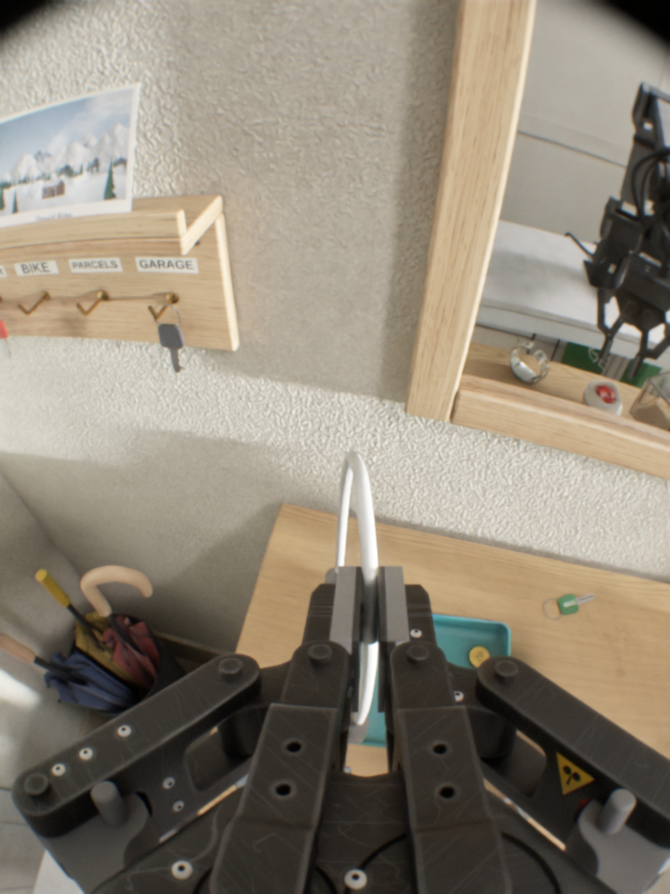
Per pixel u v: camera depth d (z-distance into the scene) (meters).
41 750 0.996
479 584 0.566
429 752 0.077
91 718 1.219
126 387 0.525
